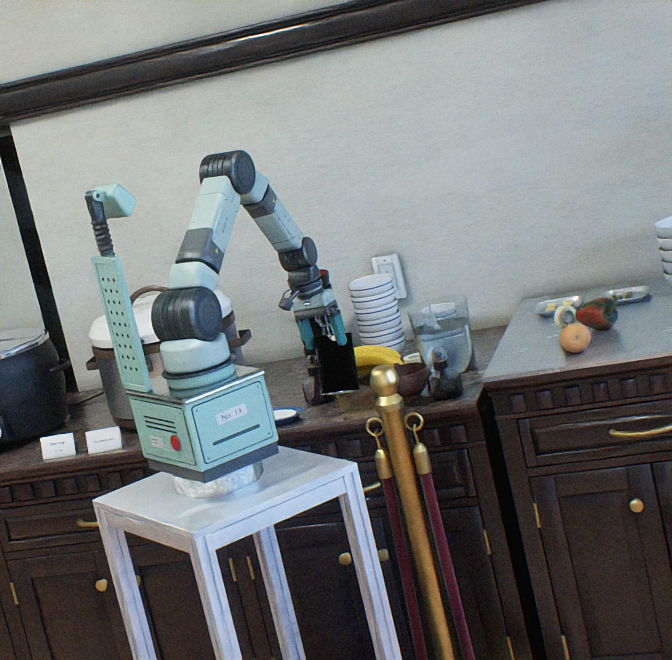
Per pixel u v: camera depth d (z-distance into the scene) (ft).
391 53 14.987
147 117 15.898
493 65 14.718
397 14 14.802
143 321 14.535
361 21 14.922
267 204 13.033
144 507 12.453
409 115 15.072
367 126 15.223
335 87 15.231
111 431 14.500
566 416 13.043
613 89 14.435
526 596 13.880
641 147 14.478
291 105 15.407
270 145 15.568
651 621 13.250
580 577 13.351
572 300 14.503
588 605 13.383
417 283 15.433
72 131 16.186
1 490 14.948
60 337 18.439
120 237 16.296
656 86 14.313
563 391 12.991
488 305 15.265
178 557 14.552
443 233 15.237
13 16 16.091
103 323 14.863
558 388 13.029
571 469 13.144
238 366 12.447
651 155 14.467
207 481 12.077
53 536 14.920
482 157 14.950
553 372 12.890
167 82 15.676
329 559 14.091
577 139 14.639
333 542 14.034
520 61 14.634
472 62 14.772
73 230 16.442
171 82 15.661
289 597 13.658
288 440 13.853
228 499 12.149
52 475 14.726
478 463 13.448
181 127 15.811
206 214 12.508
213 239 12.392
